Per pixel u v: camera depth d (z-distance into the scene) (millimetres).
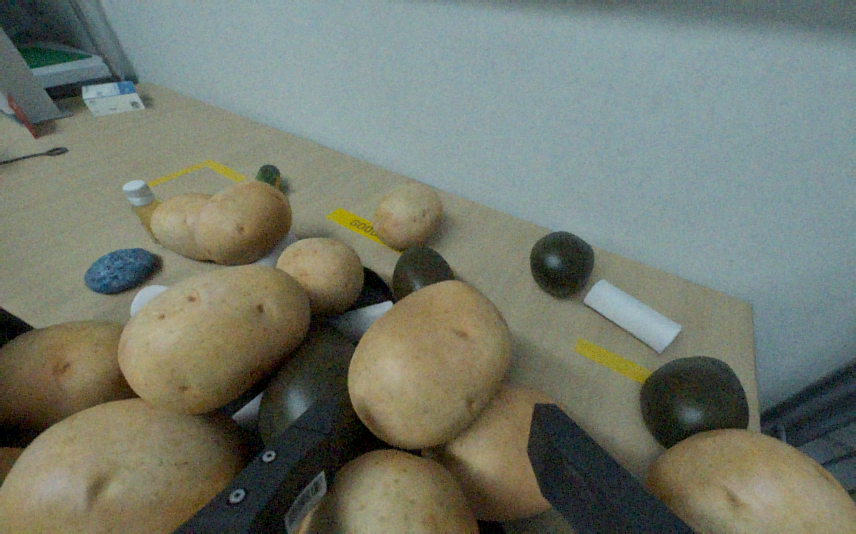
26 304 341
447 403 149
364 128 567
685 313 358
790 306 362
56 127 663
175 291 173
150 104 772
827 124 275
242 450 188
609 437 263
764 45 270
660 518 93
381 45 462
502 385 210
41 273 373
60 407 199
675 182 358
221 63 690
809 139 285
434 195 406
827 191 297
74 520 134
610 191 400
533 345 323
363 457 142
